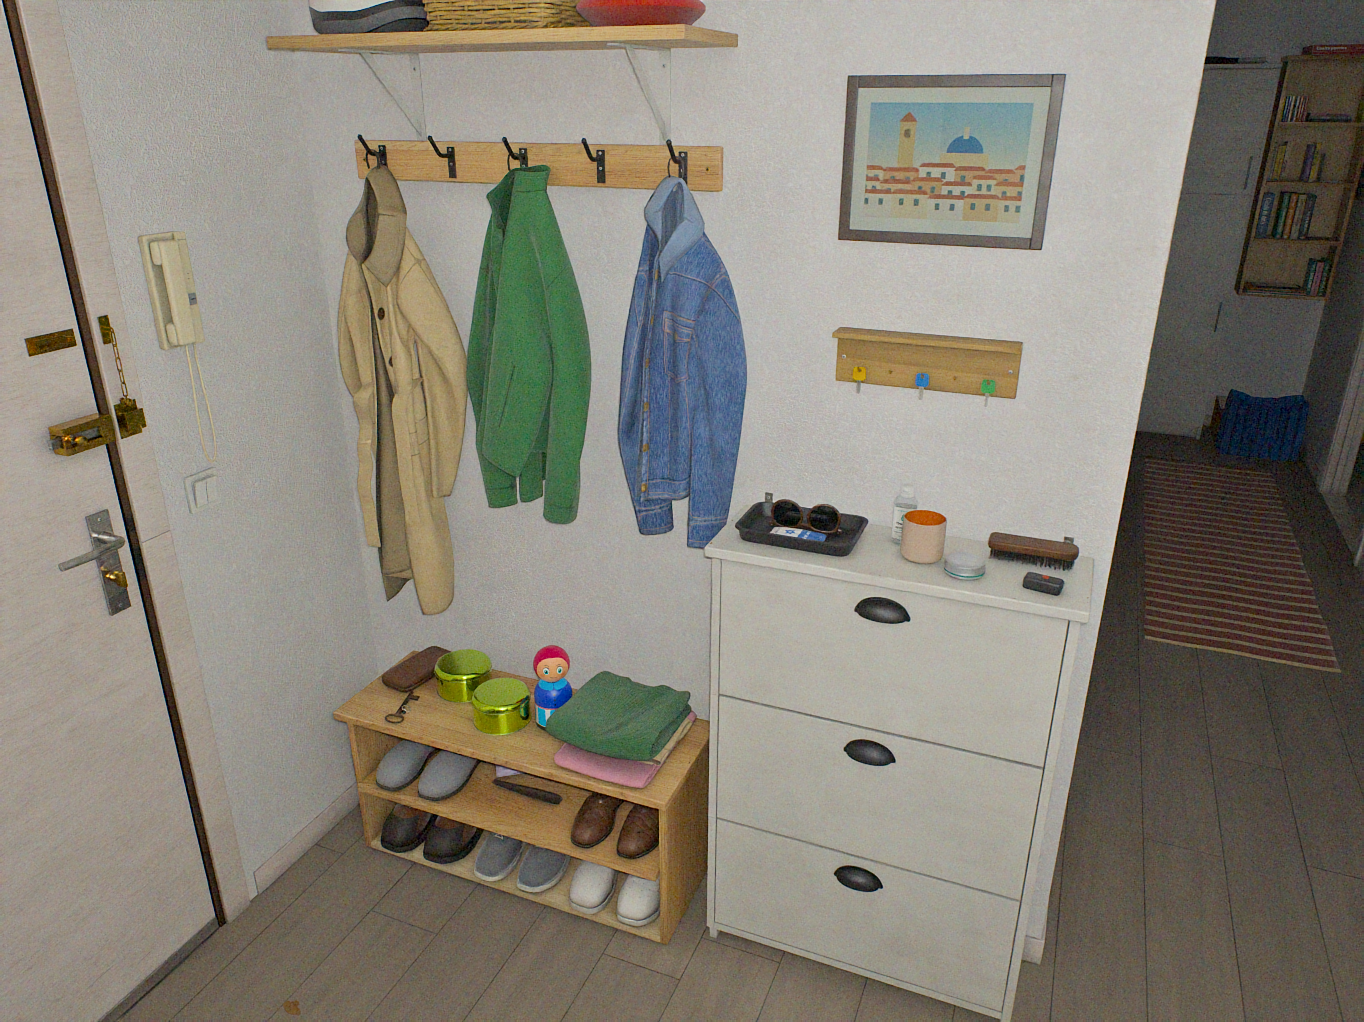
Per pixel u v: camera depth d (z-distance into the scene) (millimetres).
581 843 2258
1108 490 1828
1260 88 5050
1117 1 1557
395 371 2183
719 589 1950
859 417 1962
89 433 1817
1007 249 1748
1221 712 3186
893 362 1883
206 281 2038
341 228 2281
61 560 1834
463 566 2504
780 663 1956
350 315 2183
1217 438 5606
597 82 1926
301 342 2311
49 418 1772
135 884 2102
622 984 2200
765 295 1948
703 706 2368
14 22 1615
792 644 1930
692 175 1860
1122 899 2437
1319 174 5264
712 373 1996
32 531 1774
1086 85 1614
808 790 2040
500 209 2008
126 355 1880
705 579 2238
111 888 2046
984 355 1814
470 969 2238
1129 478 5168
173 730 2139
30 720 1825
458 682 2406
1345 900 2435
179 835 2193
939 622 1793
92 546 1888
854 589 1835
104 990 2069
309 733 2539
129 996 2126
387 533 2341
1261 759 2958
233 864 2341
